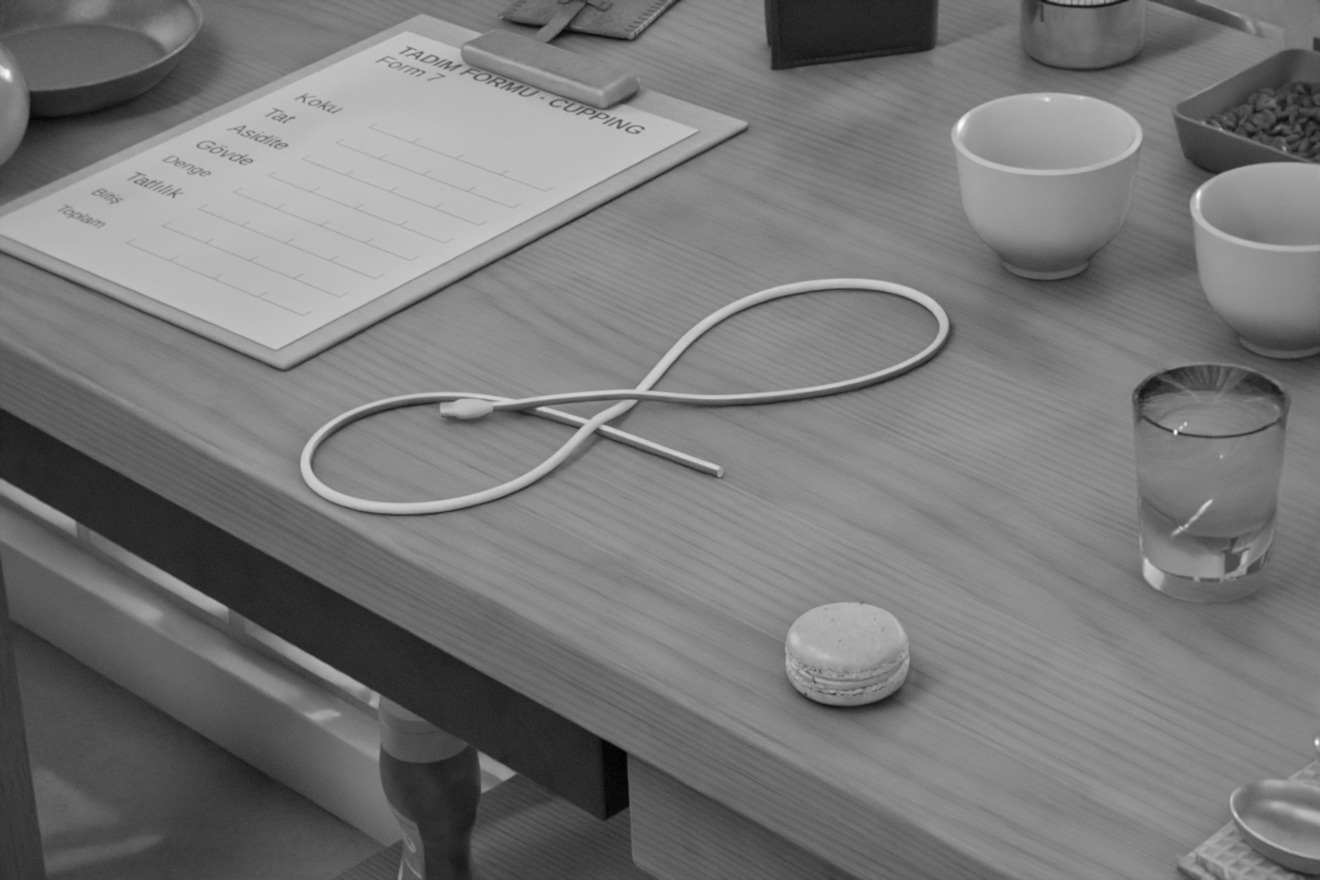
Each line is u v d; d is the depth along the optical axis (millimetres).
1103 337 1681
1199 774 1390
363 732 2930
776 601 1504
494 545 1549
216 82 1955
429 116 1898
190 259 1773
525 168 1842
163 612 3092
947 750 1410
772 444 1611
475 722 1631
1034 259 1712
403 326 1717
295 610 1703
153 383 1680
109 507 1790
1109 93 1899
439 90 1924
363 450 1621
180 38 1977
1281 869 1319
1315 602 1487
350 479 1600
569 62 1919
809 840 1421
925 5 1940
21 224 1812
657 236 1784
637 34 1986
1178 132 1816
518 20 1998
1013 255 1715
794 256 1760
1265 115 1827
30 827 2621
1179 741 1409
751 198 1814
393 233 1787
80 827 2978
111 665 3146
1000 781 1392
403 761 2252
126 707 3122
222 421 1648
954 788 1389
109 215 1816
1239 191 1676
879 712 1434
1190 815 1369
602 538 1551
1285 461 1581
